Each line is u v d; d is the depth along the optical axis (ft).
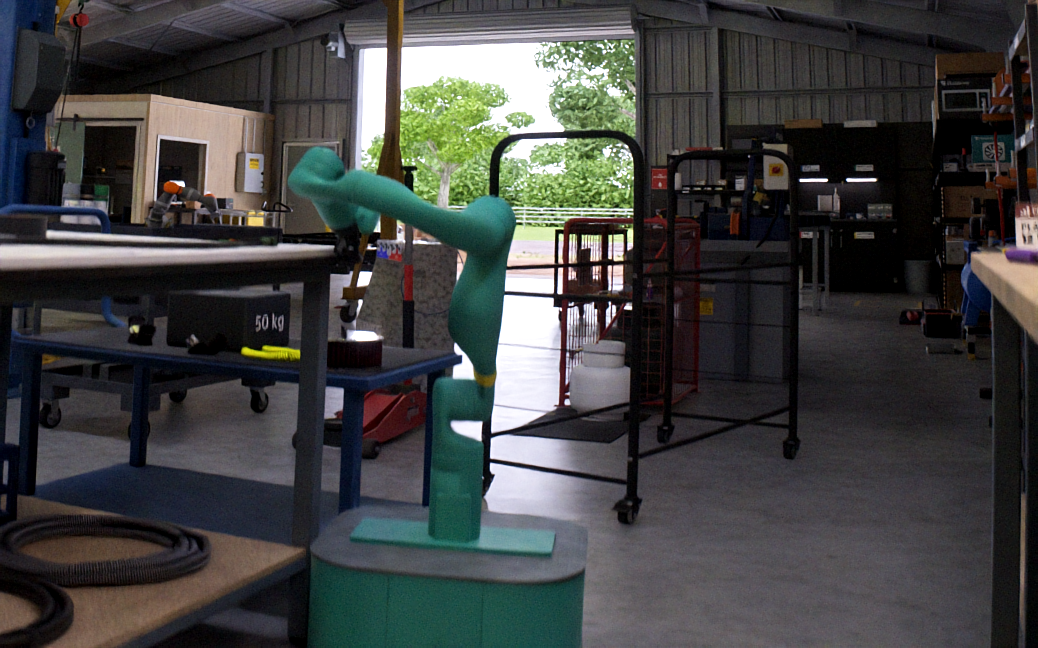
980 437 14.076
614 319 16.977
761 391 18.366
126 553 7.054
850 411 16.295
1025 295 2.848
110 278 5.786
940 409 16.284
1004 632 5.480
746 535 9.842
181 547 6.949
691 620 7.667
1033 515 5.911
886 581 8.407
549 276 52.978
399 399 14.494
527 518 7.346
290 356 8.489
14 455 7.456
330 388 18.450
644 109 50.180
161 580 6.504
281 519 8.635
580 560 6.395
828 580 8.485
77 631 5.636
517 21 51.684
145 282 6.033
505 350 24.091
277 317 9.347
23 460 9.049
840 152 44.638
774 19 47.862
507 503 11.101
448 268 16.438
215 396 17.298
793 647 7.089
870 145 44.170
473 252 6.481
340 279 47.653
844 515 10.444
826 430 14.841
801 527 10.062
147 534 7.376
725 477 12.179
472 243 6.452
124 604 6.090
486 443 11.503
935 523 10.047
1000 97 15.549
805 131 45.426
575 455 13.430
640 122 49.588
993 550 5.602
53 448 13.053
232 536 7.547
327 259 7.498
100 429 14.335
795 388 13.248
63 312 29.340
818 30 47.018
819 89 46.852
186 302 9.214
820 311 33.985
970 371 20.302
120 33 51.646
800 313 33.330
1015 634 5.454
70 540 7.279
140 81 61.690
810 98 47.109
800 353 23.503
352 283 29.811
